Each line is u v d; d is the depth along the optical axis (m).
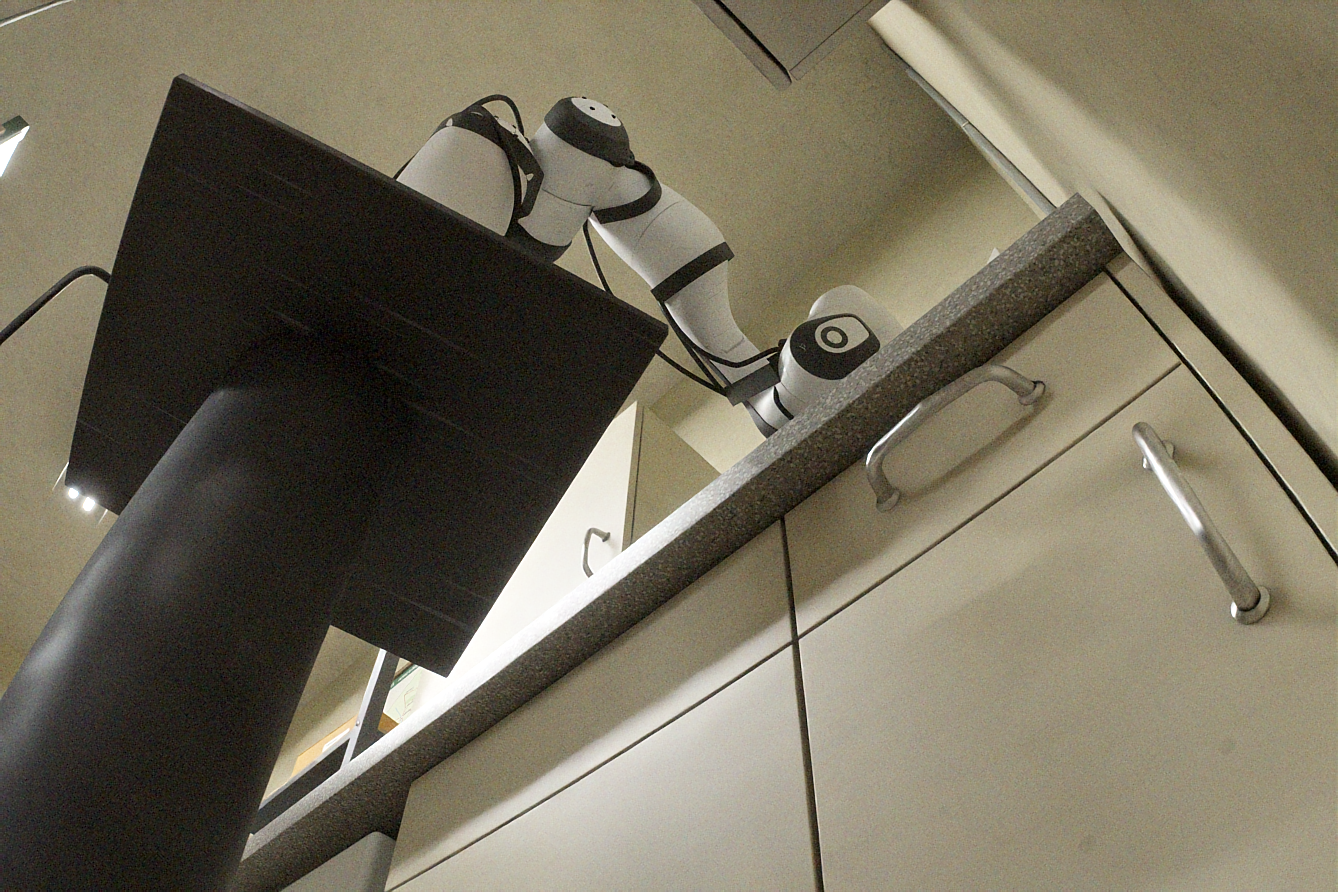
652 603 0.844
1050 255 0.670
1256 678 0.383
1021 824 0.433
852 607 0.645
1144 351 0.582
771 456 0.776
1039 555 0.544
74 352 2.829
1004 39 0.528
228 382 0.547
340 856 0.988
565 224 1.194
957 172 2.380
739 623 0.732
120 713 0.331
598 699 0.811
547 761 0.805
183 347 0.601
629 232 1.205
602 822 0.689
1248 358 0.520
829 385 1.130
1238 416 0.487
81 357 2.838
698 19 2.318
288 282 0.577
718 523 0.798
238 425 0.496
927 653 0.563
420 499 0.661
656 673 0.772
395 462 0.610
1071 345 0.644
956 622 0.561
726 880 0.556
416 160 0.847
